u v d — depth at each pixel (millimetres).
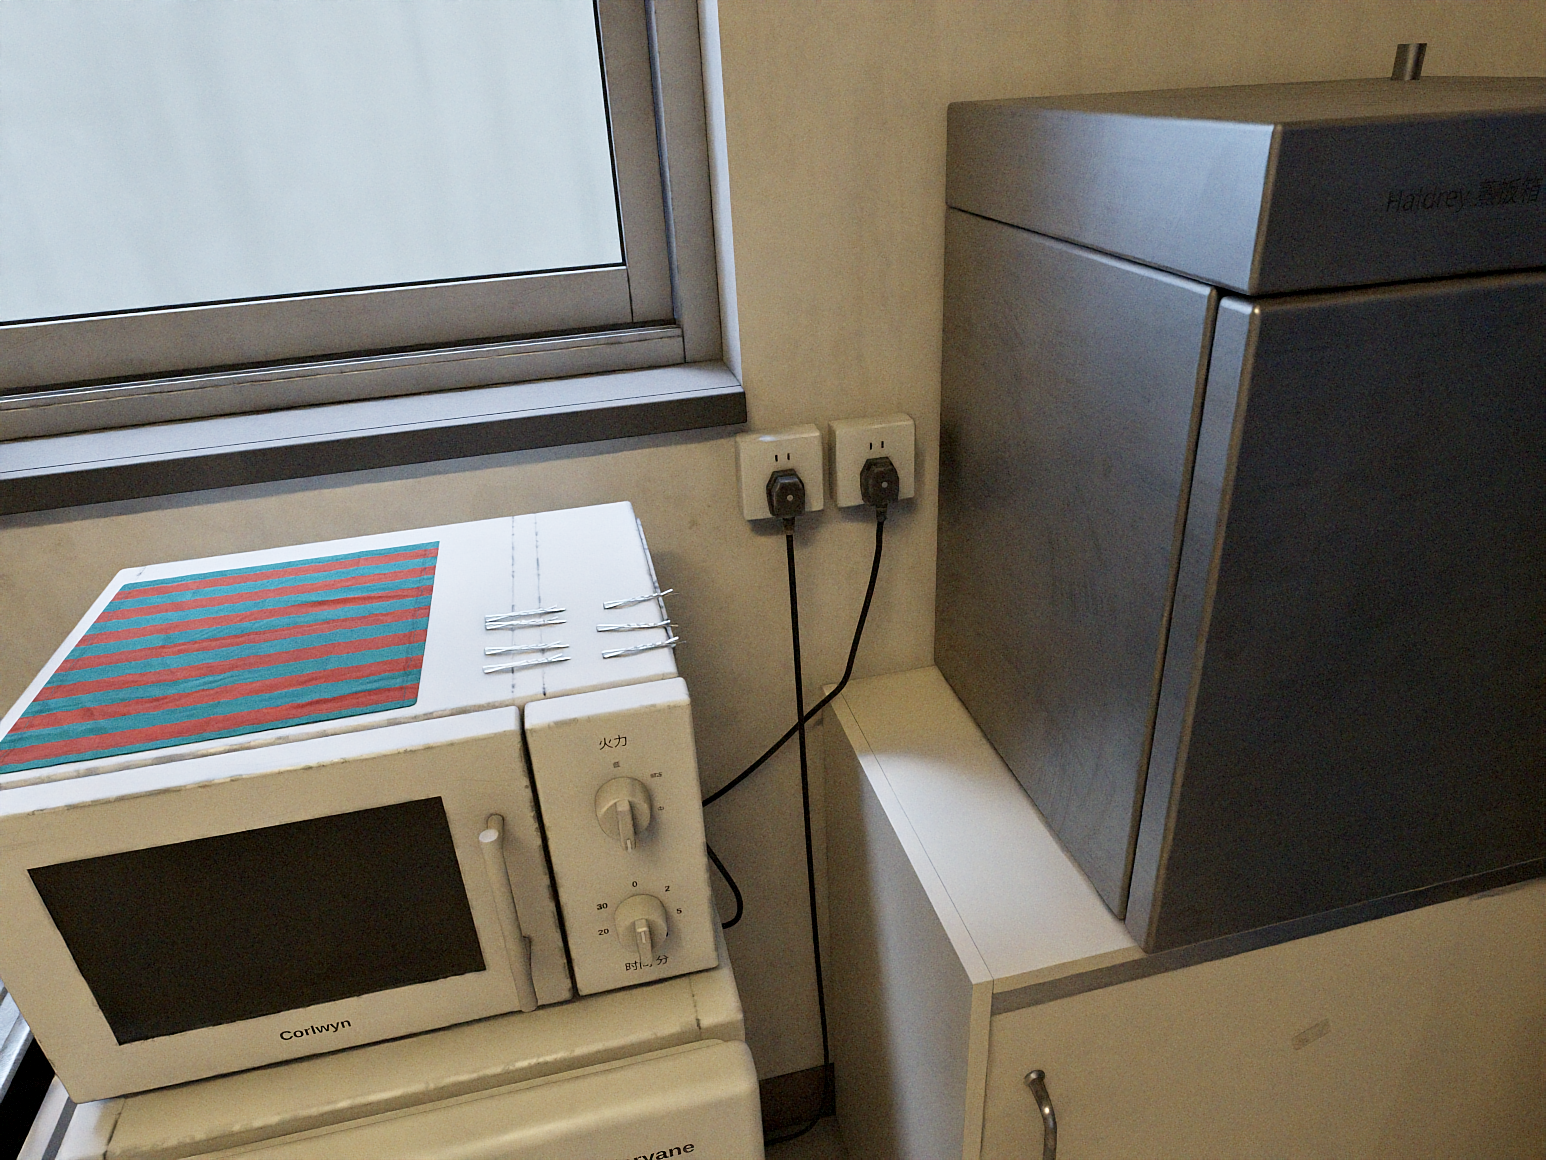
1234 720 686
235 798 598
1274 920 797
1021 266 811
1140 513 694
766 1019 1425
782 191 933
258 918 649
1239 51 974
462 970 703
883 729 1102
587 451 1000
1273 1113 1010
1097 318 710
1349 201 541
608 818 641
